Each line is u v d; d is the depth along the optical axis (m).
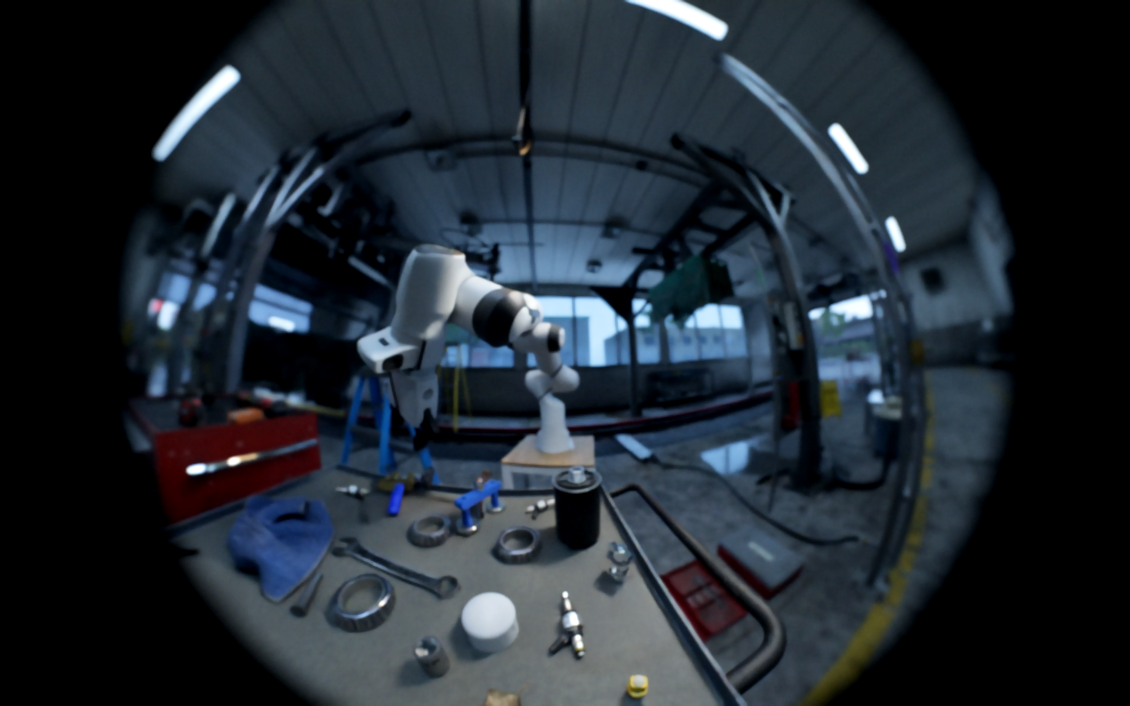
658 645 0.073
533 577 0.177
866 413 1.041
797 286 1.124
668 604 0.114
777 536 0.603
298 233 1.429
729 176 1.254
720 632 0.252
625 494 1.507
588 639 0.089
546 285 5.822
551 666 0.061
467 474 1.824
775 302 1.163
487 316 0.287
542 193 2.582
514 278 5.316
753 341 6.696
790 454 1.406
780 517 0.728
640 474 1.845
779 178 1.737
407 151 1.499
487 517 0.305
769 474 1.183
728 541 0.660
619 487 0.400
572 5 0.492
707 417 3.538
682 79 0.977
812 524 0.543
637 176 2.264
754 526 0.758
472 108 1.263
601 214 3.064
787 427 0.948
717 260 2.520
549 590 0.156
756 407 3.588
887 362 1.069
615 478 1.821
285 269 2.387
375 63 0.554
